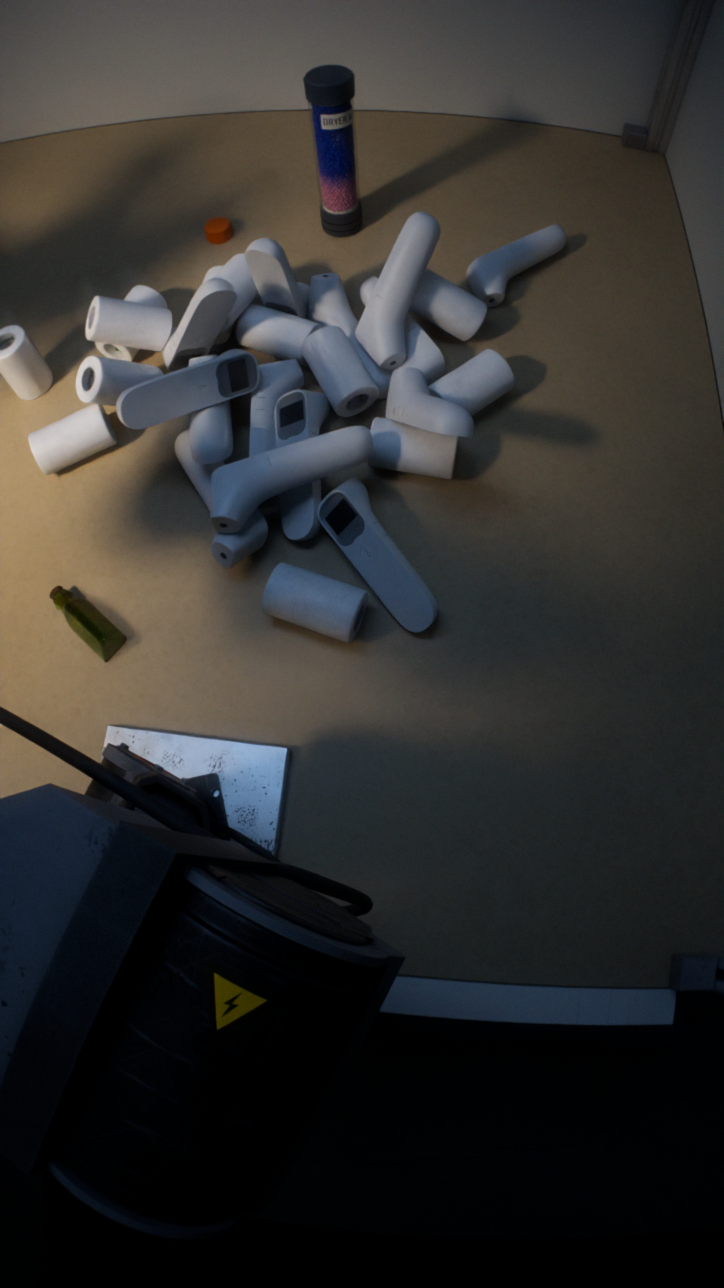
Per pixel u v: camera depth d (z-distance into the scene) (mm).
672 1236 1066
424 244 559
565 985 496
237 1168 125
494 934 510
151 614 595
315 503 585
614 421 635
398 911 518
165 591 601
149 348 636
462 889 521
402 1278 1072
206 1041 126
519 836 531
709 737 546
